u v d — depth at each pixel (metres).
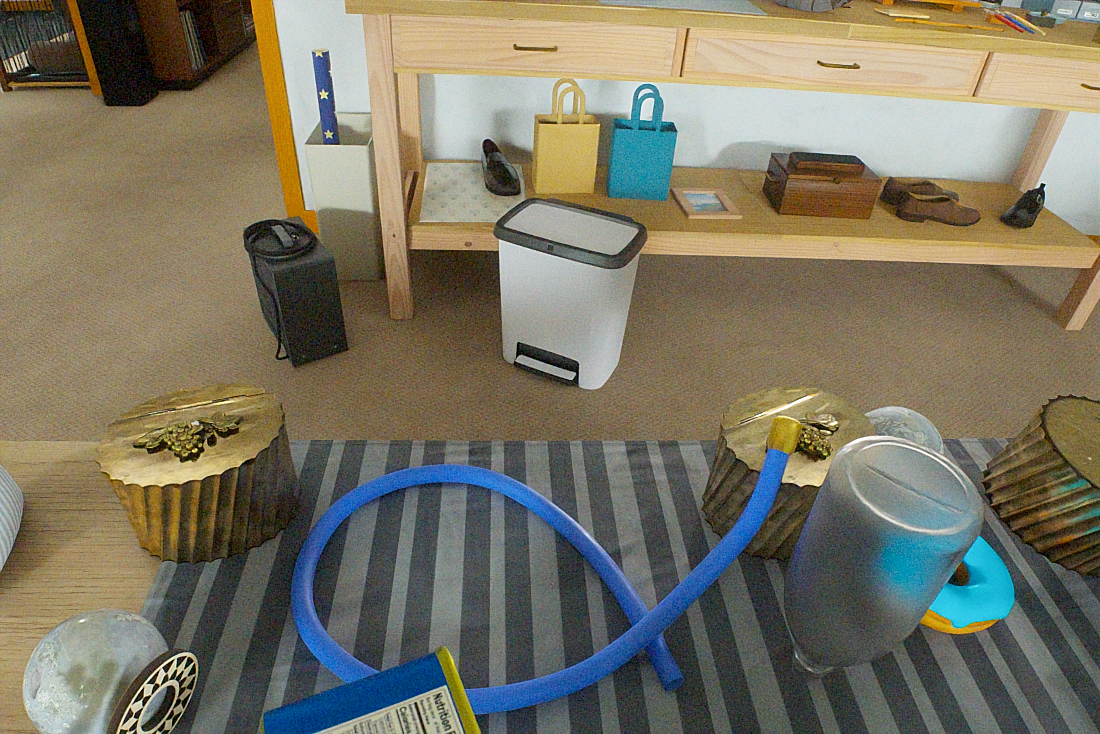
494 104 2.278
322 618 0.456
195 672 0.395
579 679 0.417
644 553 0.514
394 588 0.478
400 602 0.469
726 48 1.632
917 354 2.078
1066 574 0.512
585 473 0.577
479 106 2.280
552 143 2.055
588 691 0.426
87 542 0.492
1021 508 0.523
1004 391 1.950
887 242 2.039
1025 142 2.444
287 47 2.129
